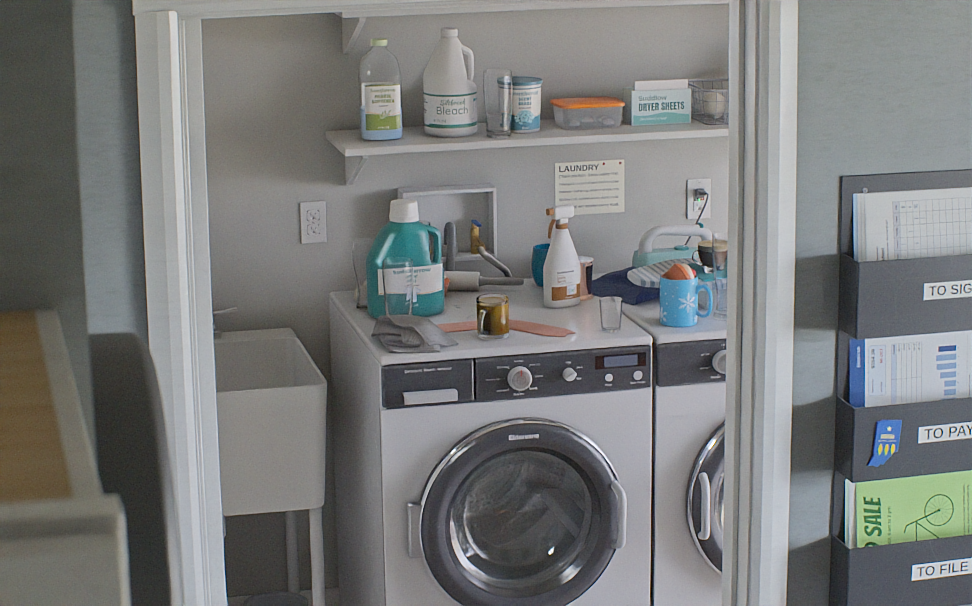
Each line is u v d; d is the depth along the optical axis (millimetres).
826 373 3551
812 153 3460
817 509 3603
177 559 1223
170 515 1227
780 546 3587
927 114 3493
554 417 5537
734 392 3570
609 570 5669
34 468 806
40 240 1037
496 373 5467
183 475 3315
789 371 3521
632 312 5784
